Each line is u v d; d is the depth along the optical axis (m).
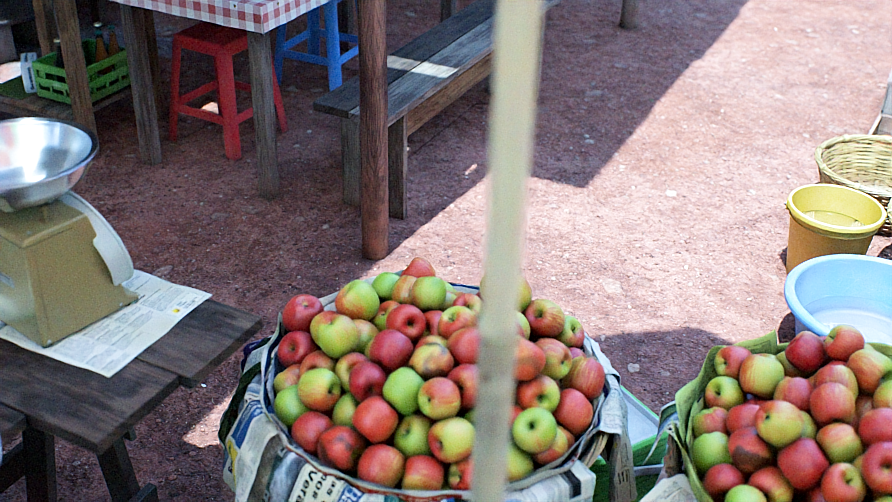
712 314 3.227
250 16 3.360
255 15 3.350
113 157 4.045
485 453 0.991
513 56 0.757
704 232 3.652
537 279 3.372
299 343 2.021
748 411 1.864
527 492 1.772
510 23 0.744
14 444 2.660
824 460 1.731
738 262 3.491
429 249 3.518
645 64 5.002
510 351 0.922
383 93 3.168
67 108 4.034
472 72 4.162
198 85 4.666
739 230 3.675
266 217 3.670
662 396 2.880
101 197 3.769
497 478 1.012
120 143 4.149
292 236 3.567
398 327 1.964
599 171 4.030
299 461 1.800
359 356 1.903
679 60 5.055
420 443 1.778
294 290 3.283
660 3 5.797
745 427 1.858
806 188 3.400
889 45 5.304
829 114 4.549
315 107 3.448
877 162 3.915
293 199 3.788
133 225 3.605
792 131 4.394
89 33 5.194
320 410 1.863
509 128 0.791
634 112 4.522
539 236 3.602
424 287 2.026
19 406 1.719
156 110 4.299
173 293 2.009
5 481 2.327
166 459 2.626
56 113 4.007
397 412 1.929
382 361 1.854
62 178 1.704
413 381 1.799
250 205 3.745
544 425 1.758
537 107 4.531
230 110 3.961
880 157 3.904
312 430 1.826
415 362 1.827
